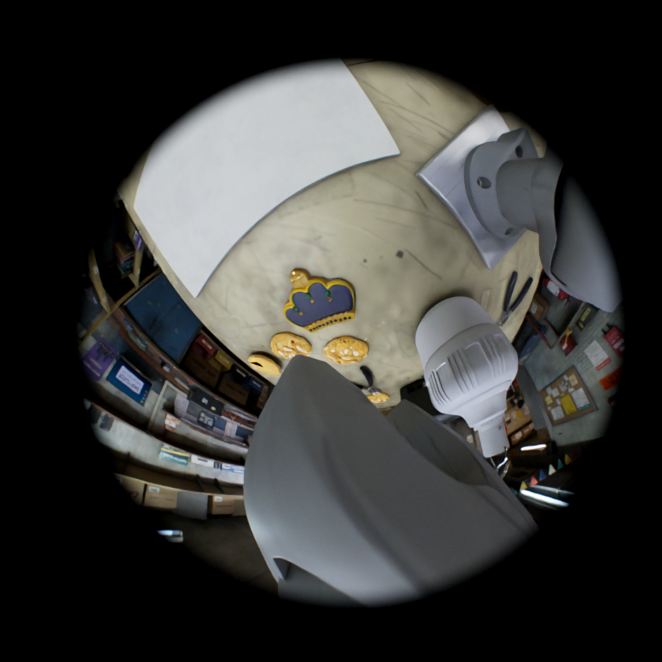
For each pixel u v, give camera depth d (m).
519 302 0.150
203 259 0.105
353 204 0.100
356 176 0.080
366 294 0.169
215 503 0.490
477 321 0.118
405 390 0.330
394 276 0.152
